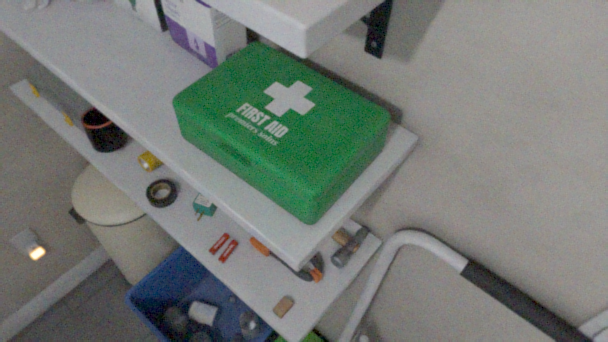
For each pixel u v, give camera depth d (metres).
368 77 0.642
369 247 0.890
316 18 0.269
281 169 0.507
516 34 0.460
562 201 0.548
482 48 0.495
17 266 1.593
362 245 0.893
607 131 0.458
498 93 0.516
